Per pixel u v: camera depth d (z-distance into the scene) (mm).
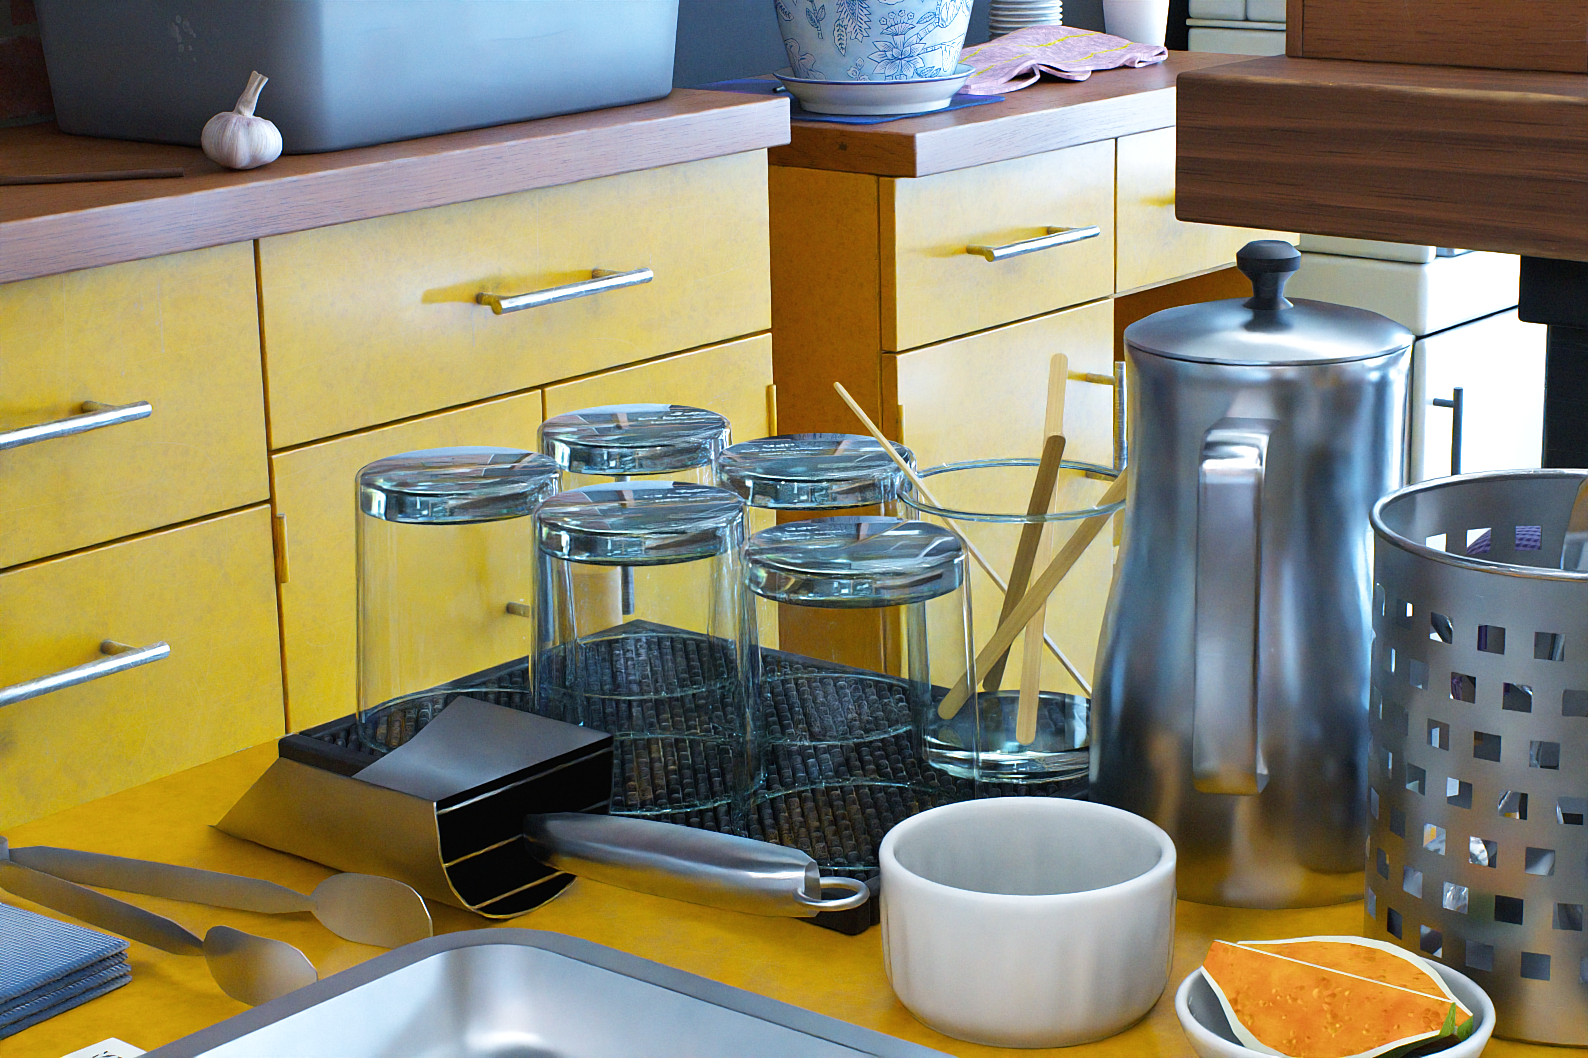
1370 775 840
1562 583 772
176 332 2133
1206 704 849
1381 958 787
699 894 850
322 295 2231
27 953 853
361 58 2275
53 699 2098
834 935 889
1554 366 1340
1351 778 893
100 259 2043
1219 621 844
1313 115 1288
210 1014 843
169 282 2122
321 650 2281
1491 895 800
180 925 869
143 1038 829
